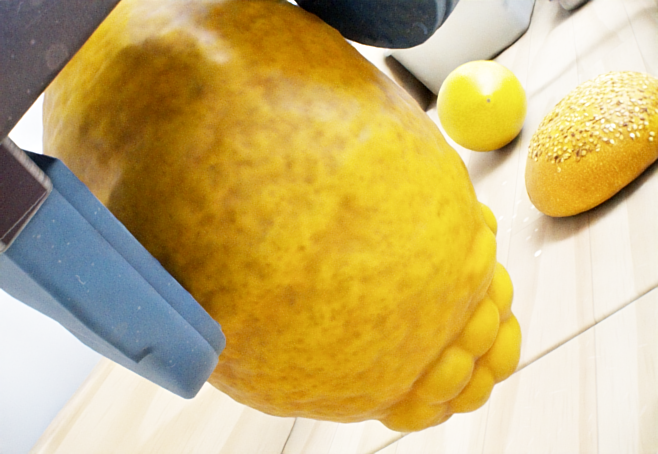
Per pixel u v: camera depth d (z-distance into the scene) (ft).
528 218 1.346
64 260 0.363
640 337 0.855
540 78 1.965
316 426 1.307
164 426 1.168
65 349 1.243
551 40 2.184
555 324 1.014
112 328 0.388
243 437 1.271
